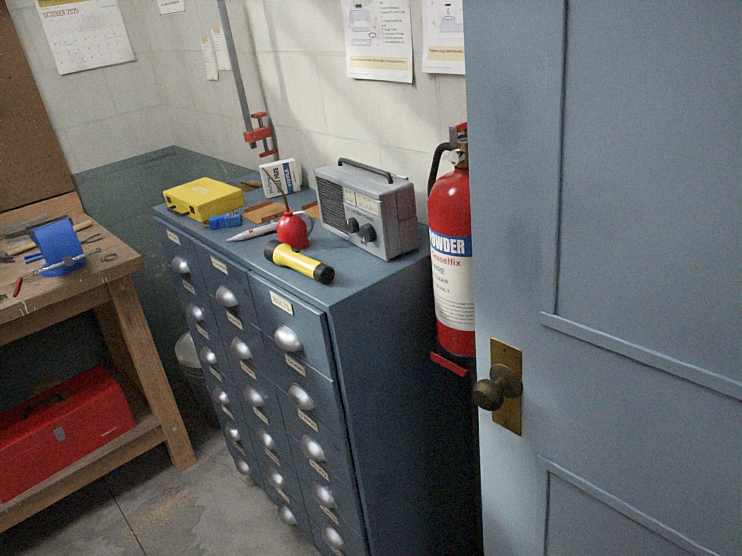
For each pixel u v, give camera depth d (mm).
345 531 1450
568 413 867
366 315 1123
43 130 2057
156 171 2383
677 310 667
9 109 1973
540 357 864
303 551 1811
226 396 1834
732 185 569
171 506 2043
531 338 863
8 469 1800
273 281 1206
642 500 825
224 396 1837
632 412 776
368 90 1297
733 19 513
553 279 779
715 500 732
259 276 1250
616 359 760
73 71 2075
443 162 1201
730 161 562
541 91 686
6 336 1667
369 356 1164
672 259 647
